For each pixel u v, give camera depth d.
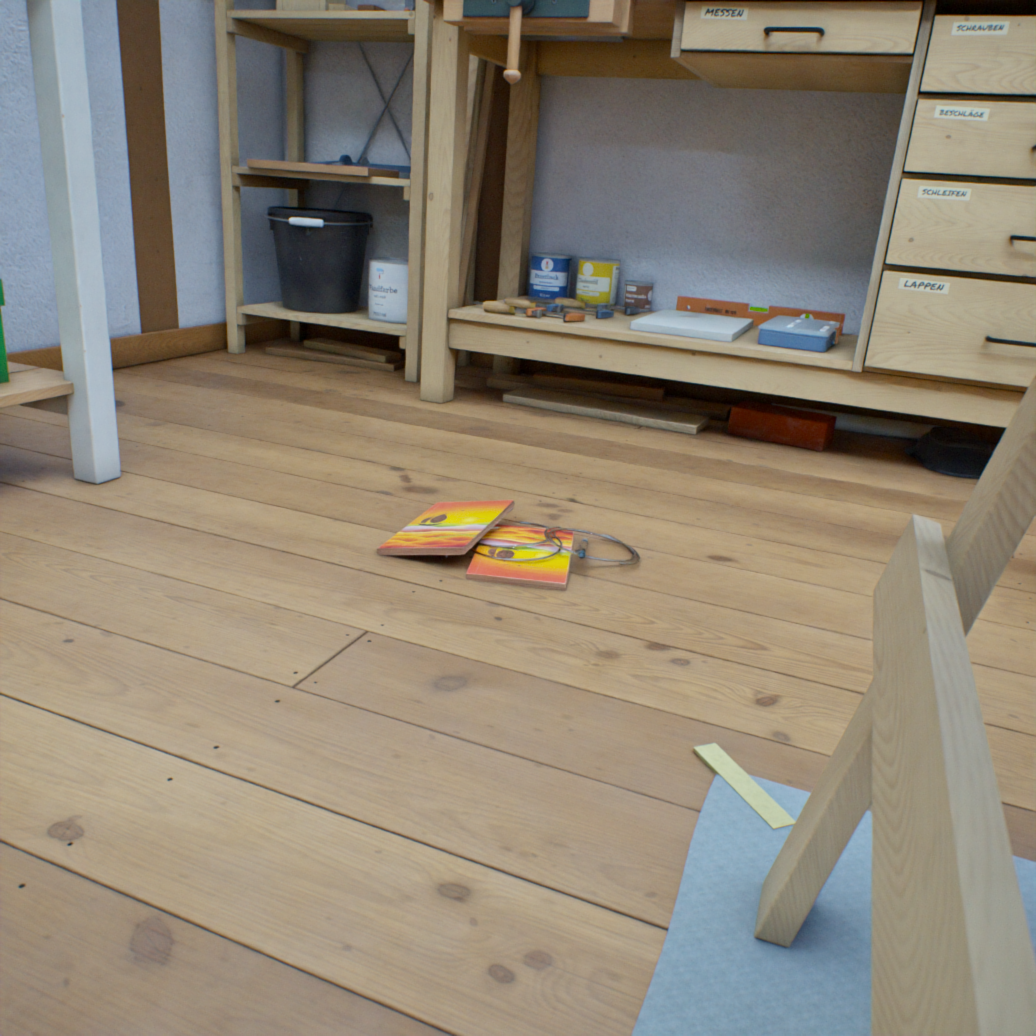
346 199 2.628
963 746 0.339
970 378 1.667
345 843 0.693
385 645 0.995
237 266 2.449
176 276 2.363
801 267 2.214
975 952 0.241
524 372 2.559
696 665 1.003
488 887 0.660
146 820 0.701
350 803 0.737
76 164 1.268
